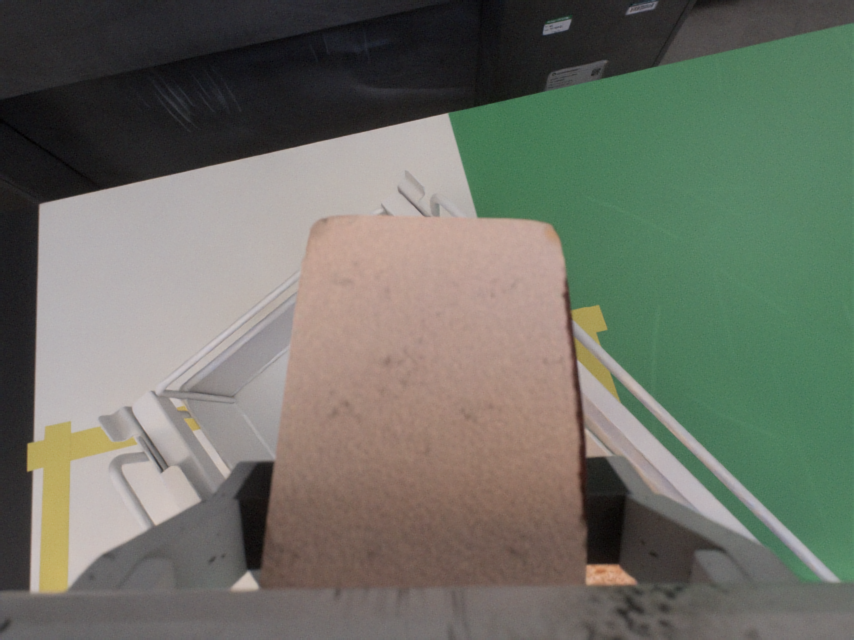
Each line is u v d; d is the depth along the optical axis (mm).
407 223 100
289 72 735
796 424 327
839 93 400
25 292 383
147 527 186
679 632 53
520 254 100
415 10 679
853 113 394
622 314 355
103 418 221
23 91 566
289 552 85
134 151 825
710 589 60
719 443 325
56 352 367
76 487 337
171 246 389
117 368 361
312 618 55
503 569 86
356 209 390
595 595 59
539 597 59
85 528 329
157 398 234
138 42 539
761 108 400
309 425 90
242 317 239
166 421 228
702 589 60
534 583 86
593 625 54
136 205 401
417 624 54
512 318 97
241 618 56
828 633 53
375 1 557
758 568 72
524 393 93
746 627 54
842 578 299
